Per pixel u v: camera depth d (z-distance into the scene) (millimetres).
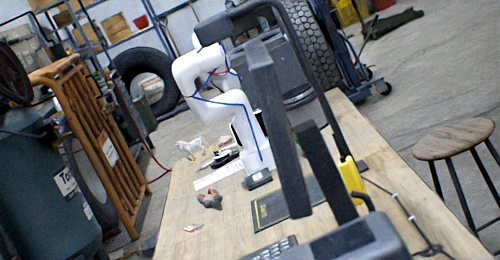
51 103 8956
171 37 12296
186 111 11234
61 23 9899
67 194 5261
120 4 12269
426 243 1712
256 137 2778
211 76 2882
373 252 1370
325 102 2313
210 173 3092
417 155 3215
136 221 6905
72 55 7185
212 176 3026
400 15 10087
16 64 5465
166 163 8598
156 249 2498
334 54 7301
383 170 2258
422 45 8474
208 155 3395
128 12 12297
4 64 5385
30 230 5130
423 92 6742
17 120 5123
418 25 9612
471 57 7123
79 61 7339
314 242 1511
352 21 11977
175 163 3533
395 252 1364
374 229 1446
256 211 2402
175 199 2960
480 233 3919
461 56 7313
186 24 12368
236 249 2185
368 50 9532
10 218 5114
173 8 12300
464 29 8303
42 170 5159
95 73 10162
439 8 10047
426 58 7843
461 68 6925
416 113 6263
